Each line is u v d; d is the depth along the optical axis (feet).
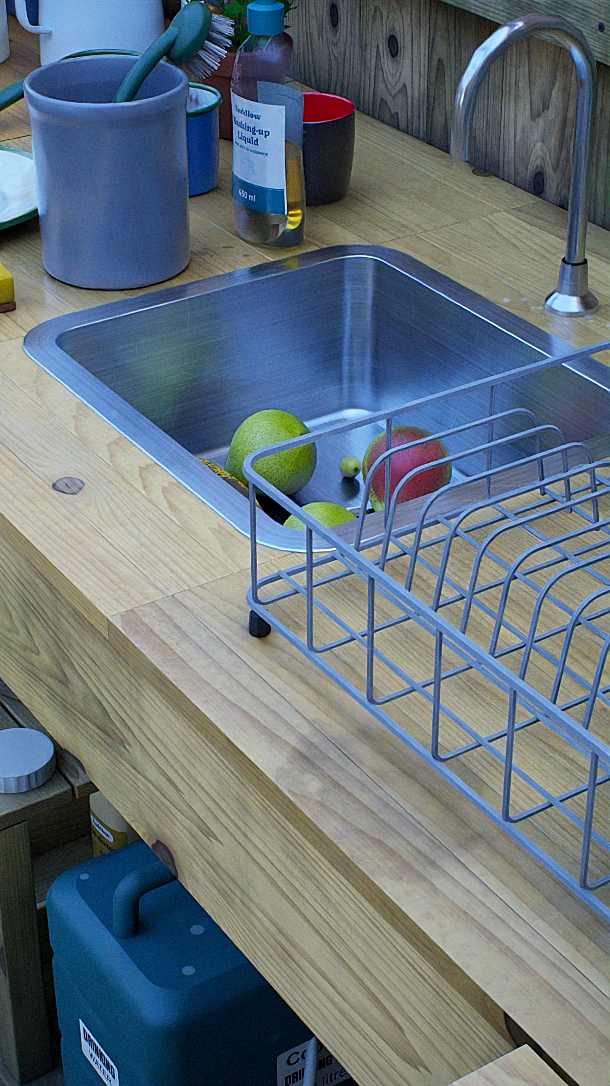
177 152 4.998
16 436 4.381
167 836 3.841
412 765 3.327
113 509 4.093
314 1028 3.487
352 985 3.289
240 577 3.857
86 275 5.070
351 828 3.181
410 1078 3.200
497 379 3.850
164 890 5.601
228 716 3.452
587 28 5.089
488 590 3.813
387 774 3.305
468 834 3.167
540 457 3.691
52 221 5.046
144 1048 5.270
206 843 3.672
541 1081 2.704
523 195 5.689
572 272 4.909
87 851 7.191
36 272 5.199
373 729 3.417
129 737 3.860
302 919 3.388
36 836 7.118
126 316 4.955
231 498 4.119
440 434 3.766
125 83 5.061
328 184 5.576
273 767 3.323
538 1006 2.829
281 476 4.941
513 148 5.733
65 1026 5.856
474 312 4.952
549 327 4.884
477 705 3.479
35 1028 6.144
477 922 2.985
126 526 4.032
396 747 3.371
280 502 3.433
